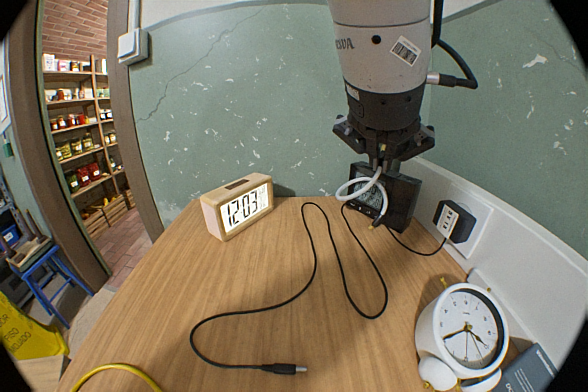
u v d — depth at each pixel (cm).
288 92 35.0
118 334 11.7
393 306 16.6
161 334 13.3
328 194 45.0
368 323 15.3
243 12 27.0
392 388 8.9
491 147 19.9
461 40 19.9
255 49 30.9
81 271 68.0
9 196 44.0
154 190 44.1
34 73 29.8
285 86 34.4
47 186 50.3
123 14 22.6
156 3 23.4
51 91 78.7
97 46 105.2
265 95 35.2
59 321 47.1
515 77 12.2
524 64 9.9
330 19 27.9
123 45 24.0
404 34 7.1
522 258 9.7
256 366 11.6
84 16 60.9
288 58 31.9
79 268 67.0
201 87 33.8
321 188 44.3
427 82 11.0
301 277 21.8
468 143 25.2
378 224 28.5
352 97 14.1
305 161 41.4
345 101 35.7
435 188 26.2
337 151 40.4
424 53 8.1
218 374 10.9
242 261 24.4
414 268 21.1
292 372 11.0
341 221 33.0
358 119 15.9
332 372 11.2
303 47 30.8
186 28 27.5
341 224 32.1
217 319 16.1
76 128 108.2
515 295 9.5
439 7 6.1
